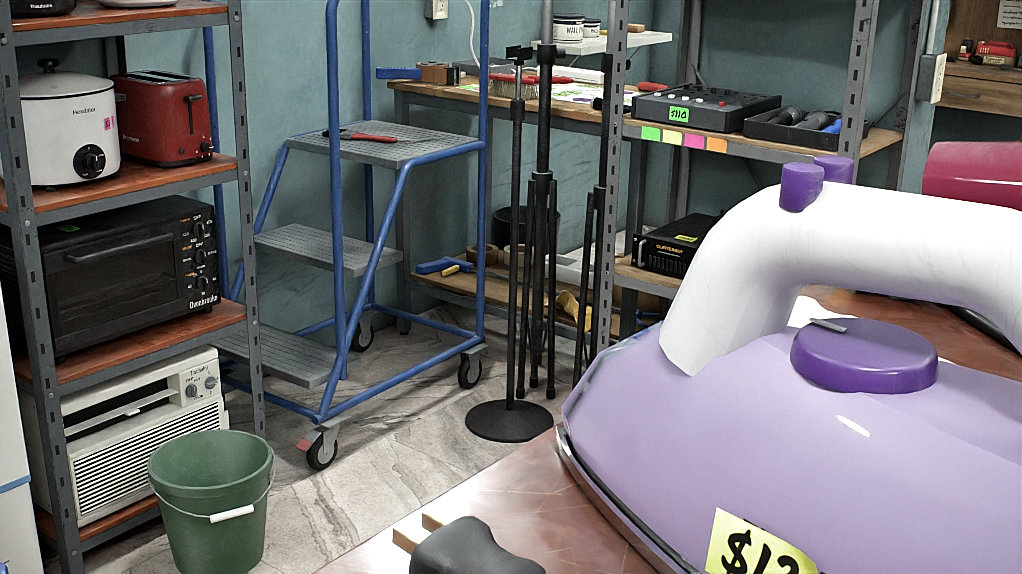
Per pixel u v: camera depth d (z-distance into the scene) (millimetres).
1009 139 3812
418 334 3603
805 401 296
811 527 282
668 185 4745
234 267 3056
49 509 2303
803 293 584
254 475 2214
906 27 2453
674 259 2611
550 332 3087
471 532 323
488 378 3283
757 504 298
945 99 3590
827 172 305
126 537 2420
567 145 4278
